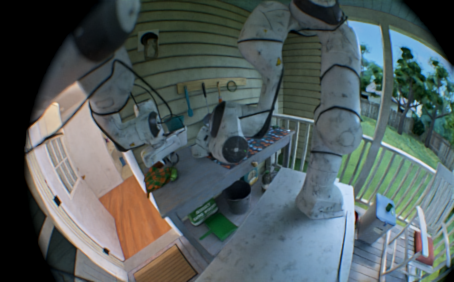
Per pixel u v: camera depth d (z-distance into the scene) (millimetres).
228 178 685
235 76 1048
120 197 1610
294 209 476
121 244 903
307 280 249
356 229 1045
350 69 175
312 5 85
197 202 570
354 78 184
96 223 630
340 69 187
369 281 514
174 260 920
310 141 2046
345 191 516
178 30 471
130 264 734
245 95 1243
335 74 202
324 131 243
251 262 319
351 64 167
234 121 311
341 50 158
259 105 363
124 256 787
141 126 287
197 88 826
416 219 418
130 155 616
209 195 617
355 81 188
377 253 711
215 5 481
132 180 2050
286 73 1697
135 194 1702
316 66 1338
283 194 548
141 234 1105
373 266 621
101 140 1386
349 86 196
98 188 1487
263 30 169
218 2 473
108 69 70
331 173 341
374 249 766
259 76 1273
